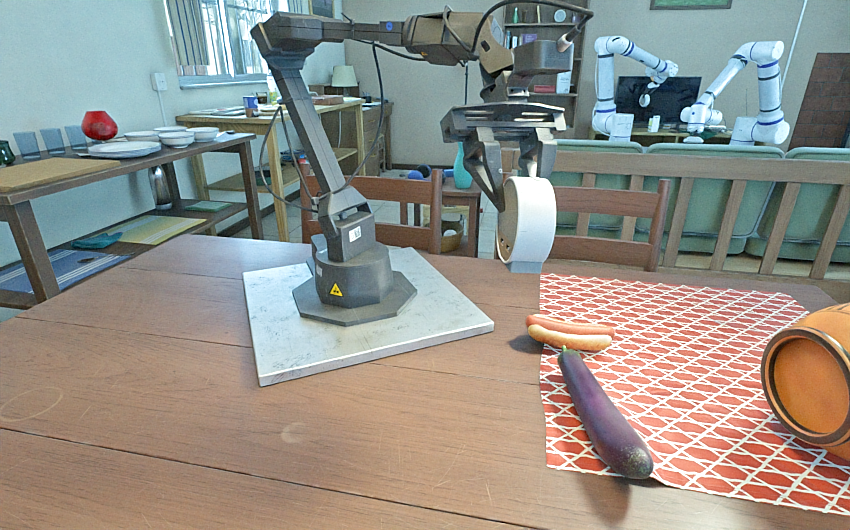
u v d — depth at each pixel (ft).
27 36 6.187
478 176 1.732
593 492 1.521
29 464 1.619
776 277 6.596
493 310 2.642
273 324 2.379
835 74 13.923
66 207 6.915
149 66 8.197
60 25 6.604
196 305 2.685
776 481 1.560
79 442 1.719
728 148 6.248
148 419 1.825
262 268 3.172
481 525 1.411
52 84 6.564
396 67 16.458
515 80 1.643
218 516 1.436
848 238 6.500
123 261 6.017
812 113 14.419
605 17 14.593
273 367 2.043
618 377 2.075
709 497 1.504
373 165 15.386
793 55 13.977
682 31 14.318
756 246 6.983
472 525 1.410
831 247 6.321
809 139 14.700
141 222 7.484
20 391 1.978
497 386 2.019
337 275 2.423
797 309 2.658
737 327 2.474
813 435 1.545
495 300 2.753
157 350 2.264
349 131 14.313
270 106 10.328
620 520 1.427
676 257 7.226
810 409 1.599
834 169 5.942
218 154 10.243
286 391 1.984
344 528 1.400
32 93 6.311
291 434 1.754
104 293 2.821
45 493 1.510
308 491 1.521
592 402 1.726
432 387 2.011
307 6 13.647
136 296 2.786
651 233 3.605
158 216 7.776
